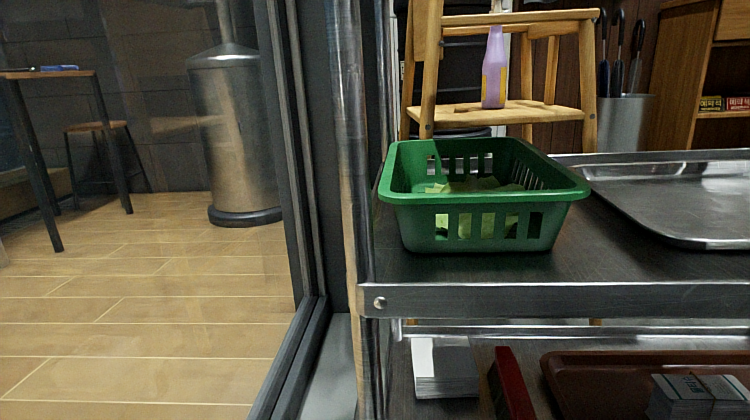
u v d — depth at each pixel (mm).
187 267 1570
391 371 771
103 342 1150
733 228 444
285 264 1549
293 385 857
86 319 1266
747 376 712
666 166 631
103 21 2284
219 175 1904
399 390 727
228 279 1461
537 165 509
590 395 691
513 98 2252
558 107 993
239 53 1758
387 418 669
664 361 743
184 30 2267
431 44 824
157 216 2160
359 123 293
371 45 2136
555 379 726
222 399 926
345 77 280
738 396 579
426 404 694
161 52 2316
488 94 1013
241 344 1109
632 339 822
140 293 1400
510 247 415
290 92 987
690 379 610
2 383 1014
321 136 1046
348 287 343
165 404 921
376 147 2315
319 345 1077
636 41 2111
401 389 729
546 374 714
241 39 2259
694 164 627
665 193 562
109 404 930
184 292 1390
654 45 2111
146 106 2428
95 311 1307
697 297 312
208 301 1327
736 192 551
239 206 1936
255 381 974
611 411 658
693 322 1095
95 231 1996
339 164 306
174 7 2231
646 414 649
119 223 2088
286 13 934
